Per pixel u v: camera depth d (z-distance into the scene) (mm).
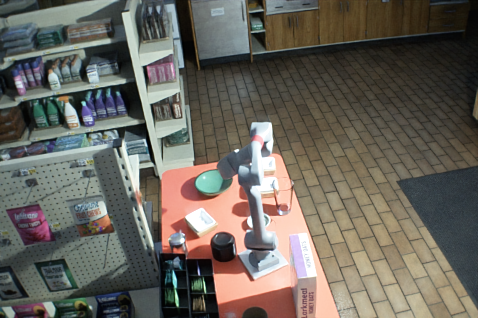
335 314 1550
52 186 1647
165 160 3631
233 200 2080
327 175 3563
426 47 5409
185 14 5625
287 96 4631
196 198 2111
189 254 1833
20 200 1659
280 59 5374
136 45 3044
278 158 2312
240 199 2082
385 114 4221
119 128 3858
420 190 3324
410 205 3212
